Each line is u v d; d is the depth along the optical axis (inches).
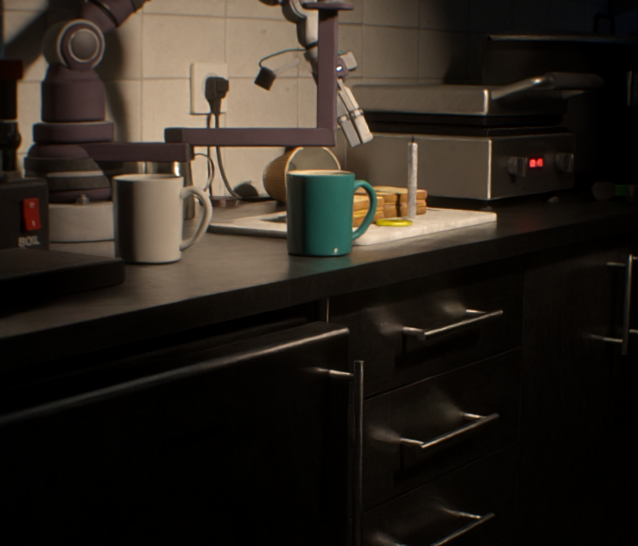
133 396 47.91
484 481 75.60
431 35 107.21
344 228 61.77
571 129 96.79
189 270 57.29
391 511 67.56
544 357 80.00
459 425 72.29
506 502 78.31
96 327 46.32
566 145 88.93
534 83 79.05
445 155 82.10
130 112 80.02
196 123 85.17
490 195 81.03
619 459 92.23
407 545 68.52
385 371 65.37
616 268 87.45
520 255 75.70
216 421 52.05
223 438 52.55
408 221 70.79
